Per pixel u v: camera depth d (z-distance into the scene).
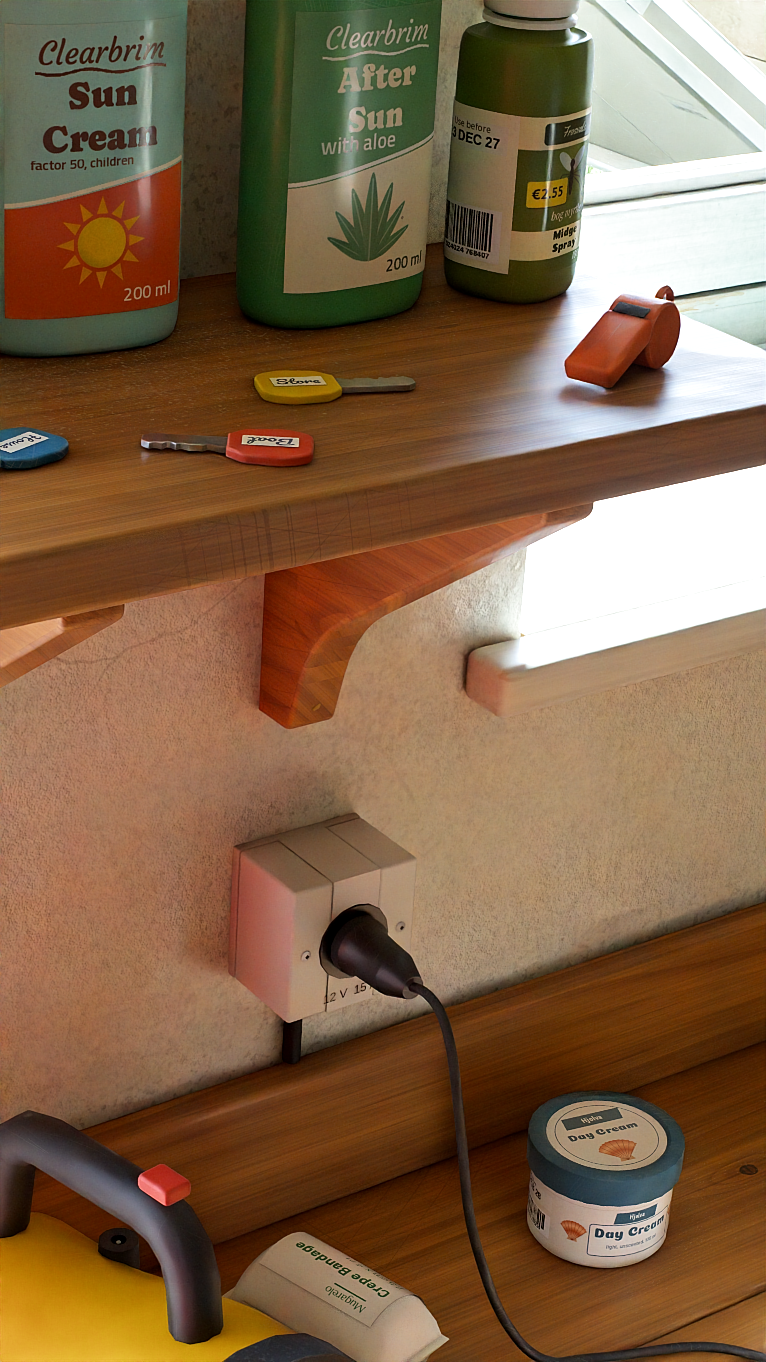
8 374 0.864
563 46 0.927
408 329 0.930
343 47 0.881
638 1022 1.251
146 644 1.025
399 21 0.891
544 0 0.922
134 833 1.057
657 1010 1.256
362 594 0.990
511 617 1.132
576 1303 1.125
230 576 0.777
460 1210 1.178
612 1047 1.247
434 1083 1.185
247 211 0.909
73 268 0.867
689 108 4.741
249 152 0.901
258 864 1.077
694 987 1.266
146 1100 1.116
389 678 1.105
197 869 1.083
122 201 0.866
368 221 0.914
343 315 0.924
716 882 1.277
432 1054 1.177
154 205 0.874
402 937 1.102
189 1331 0.925
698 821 1.253
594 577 1.197
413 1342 1.050
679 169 1.468
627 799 1.218
